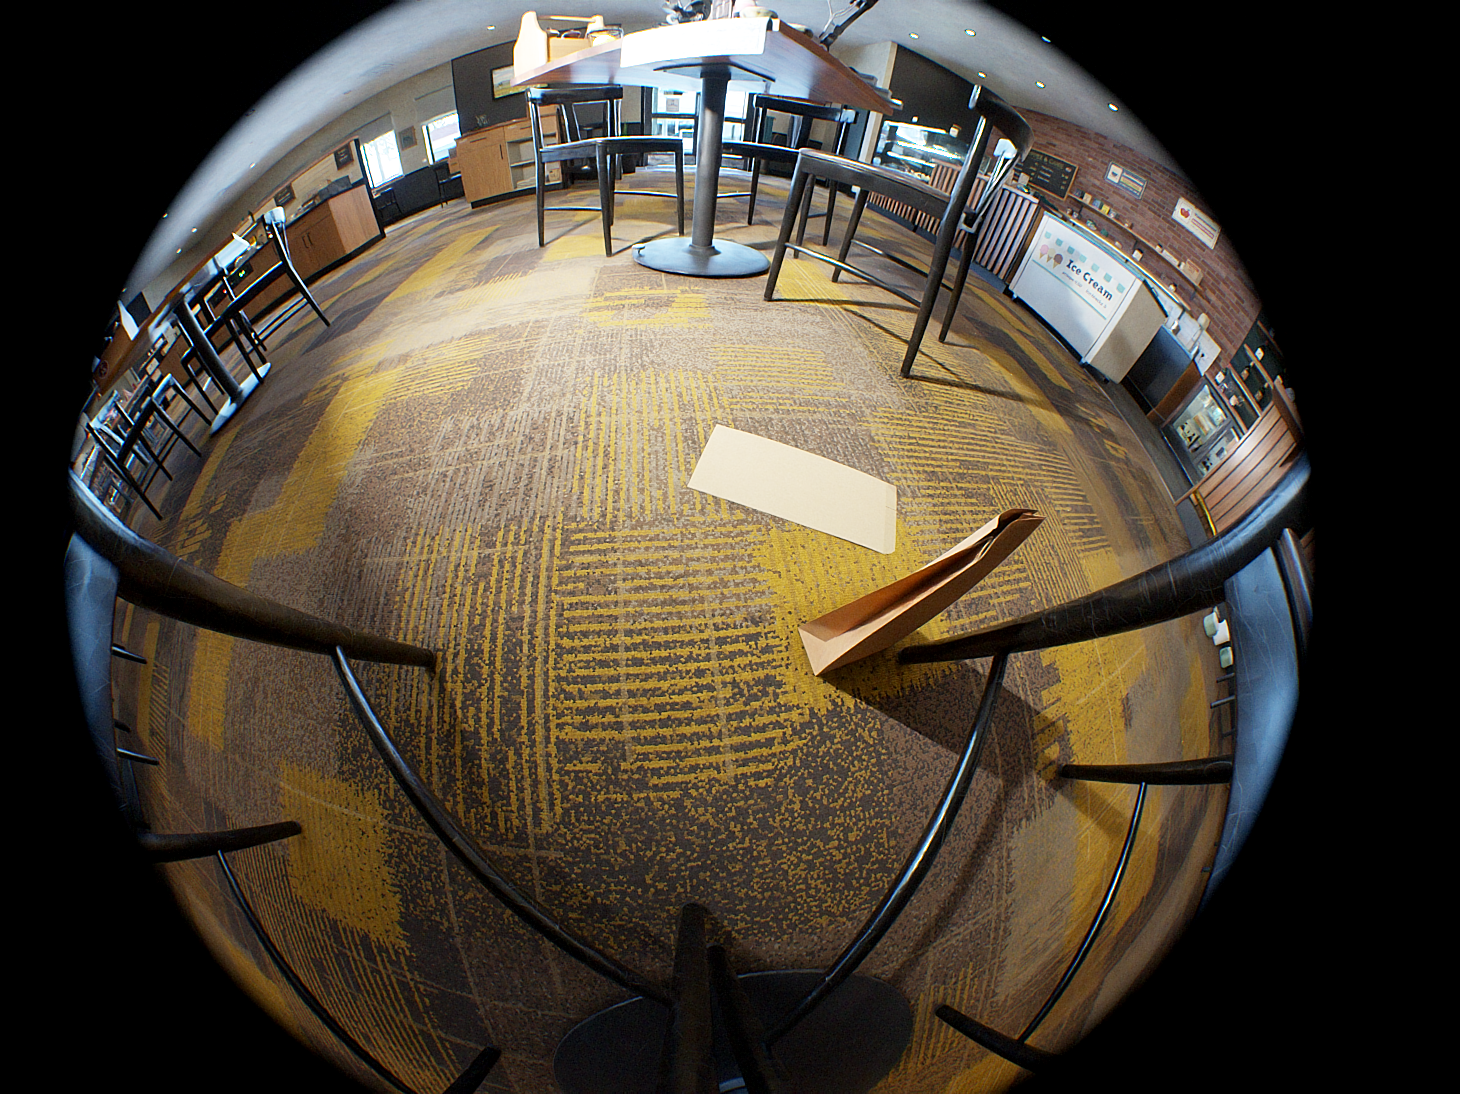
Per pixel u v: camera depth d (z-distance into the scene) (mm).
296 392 695
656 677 403
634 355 689
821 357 733
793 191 561
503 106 1399
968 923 230
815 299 909
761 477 543
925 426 651
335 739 313
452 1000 153
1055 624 179
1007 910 224
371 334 823
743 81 470
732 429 590
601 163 699
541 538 479
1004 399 779
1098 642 431
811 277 1016
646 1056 138
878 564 487
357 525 472
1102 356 1088
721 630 433
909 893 148
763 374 678
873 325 865
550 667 400
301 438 582
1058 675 405
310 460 544
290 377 758
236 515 464
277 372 807
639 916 269
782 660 419
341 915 175
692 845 315
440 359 698
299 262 1538
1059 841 263
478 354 699
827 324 826
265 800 223
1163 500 763
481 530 480
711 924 267
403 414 602
